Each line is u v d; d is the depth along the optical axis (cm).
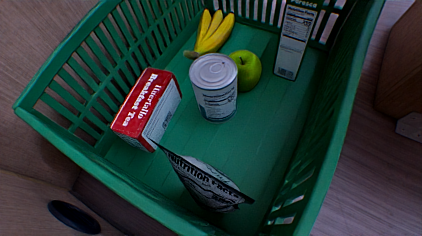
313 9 23.3
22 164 29.1
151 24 34.5
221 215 35.4
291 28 27.9
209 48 41.5
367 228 31.2
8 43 20.6
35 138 29.7
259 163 36.6
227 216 35.2
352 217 32.3
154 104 34.2
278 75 40.2
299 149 30.3
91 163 16.3
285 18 26.8
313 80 39.2
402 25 36.3
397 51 33.9
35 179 32.2
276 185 35.1
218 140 38.9
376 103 35.3
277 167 35.9
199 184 22.9
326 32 43.6
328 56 39.2
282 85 39.9
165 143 40.5
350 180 34.0
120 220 39.2
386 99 32.5
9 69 21.8
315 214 12.6
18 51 21.8
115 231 33.9
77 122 31.5
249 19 44.1
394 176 32.5
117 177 15.8
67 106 33.4
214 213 35.6
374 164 33.8
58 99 30.9
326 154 13.6
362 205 32.4
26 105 21.9
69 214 26.5
